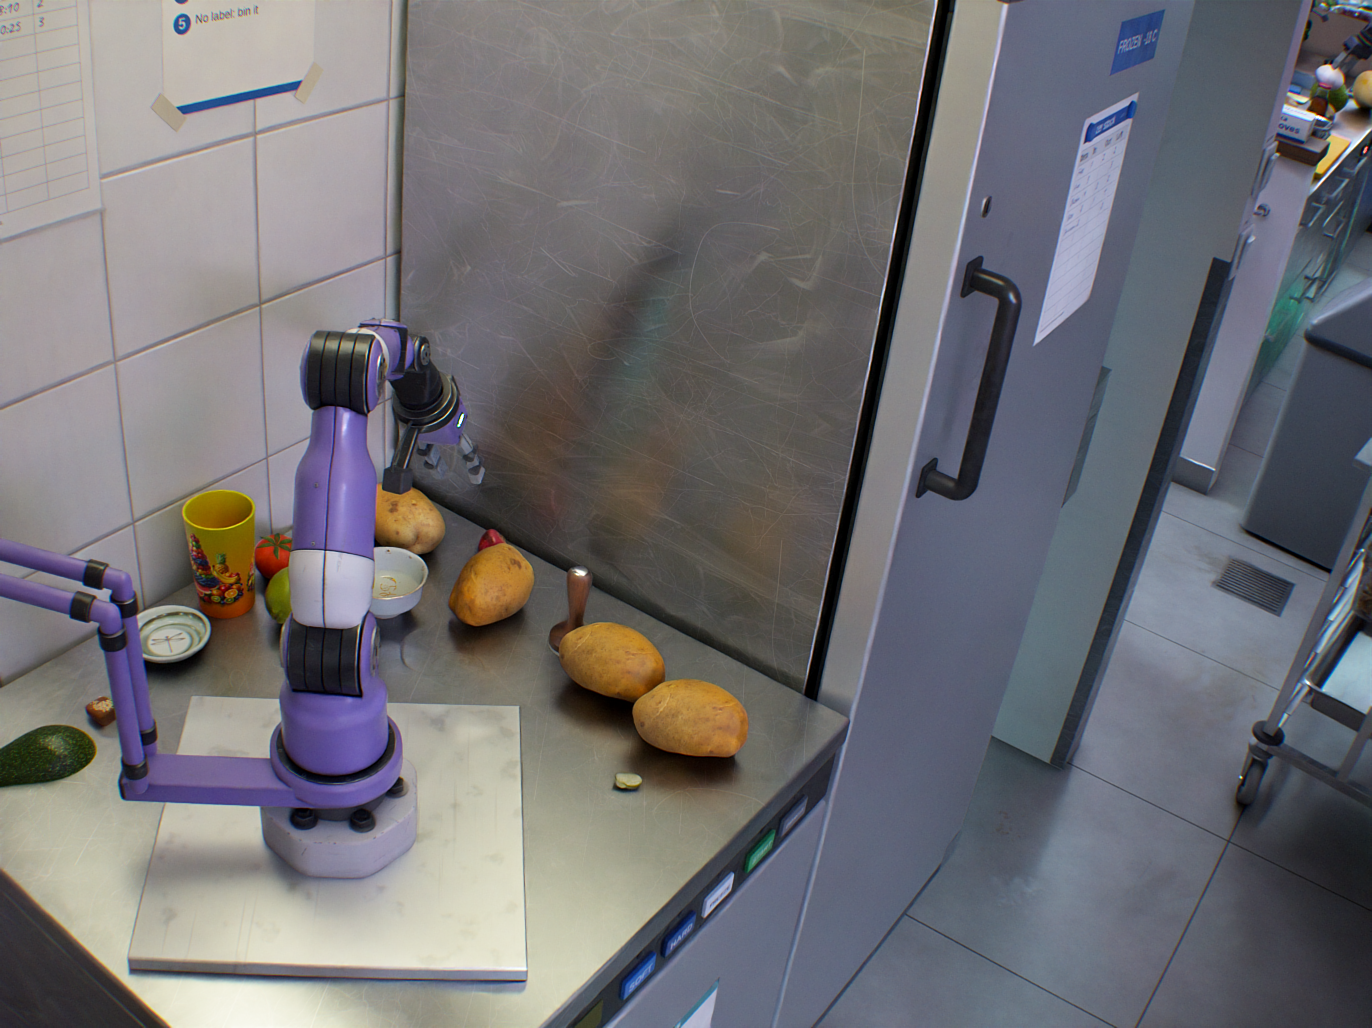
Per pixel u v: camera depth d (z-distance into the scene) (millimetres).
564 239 1474
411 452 1387
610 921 1212
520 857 1242
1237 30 2026
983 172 1187
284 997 1096
